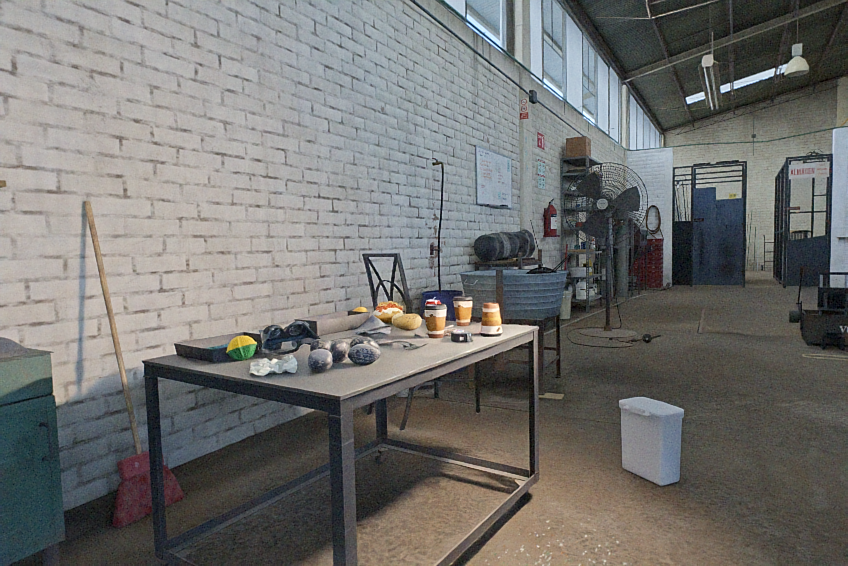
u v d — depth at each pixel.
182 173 2.607
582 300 8.033
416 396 3.741
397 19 4.231
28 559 1.836
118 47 2.330
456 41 5.104
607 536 1.895
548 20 9.241
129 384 2.394
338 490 1.227
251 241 2.990
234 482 2.410
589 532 1.924
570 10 8.674
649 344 5.433
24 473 1.660
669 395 3.614
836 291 5.336
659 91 14.496
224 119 2.819
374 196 3.985
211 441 2.774
